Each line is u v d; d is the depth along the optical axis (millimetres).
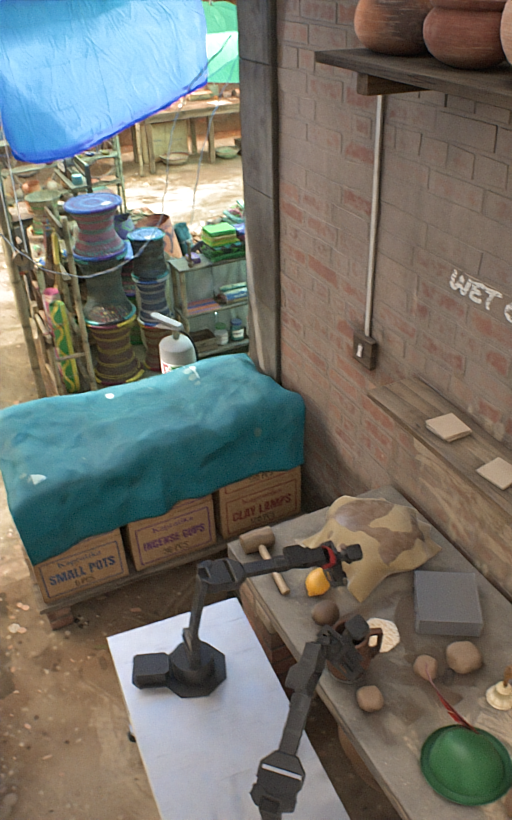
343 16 2190
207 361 3477
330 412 3111
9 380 4948
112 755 2644
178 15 4288
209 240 4613
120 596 3313
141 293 4709
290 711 1546
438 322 2232
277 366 3454
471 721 1907
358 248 2532
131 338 5310
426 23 1508
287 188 2881
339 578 2182
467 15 1428
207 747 2000
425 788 1753
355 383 2837
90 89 4055
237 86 10743
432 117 1970
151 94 4009
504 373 2017
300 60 2499
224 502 3241
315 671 1599
